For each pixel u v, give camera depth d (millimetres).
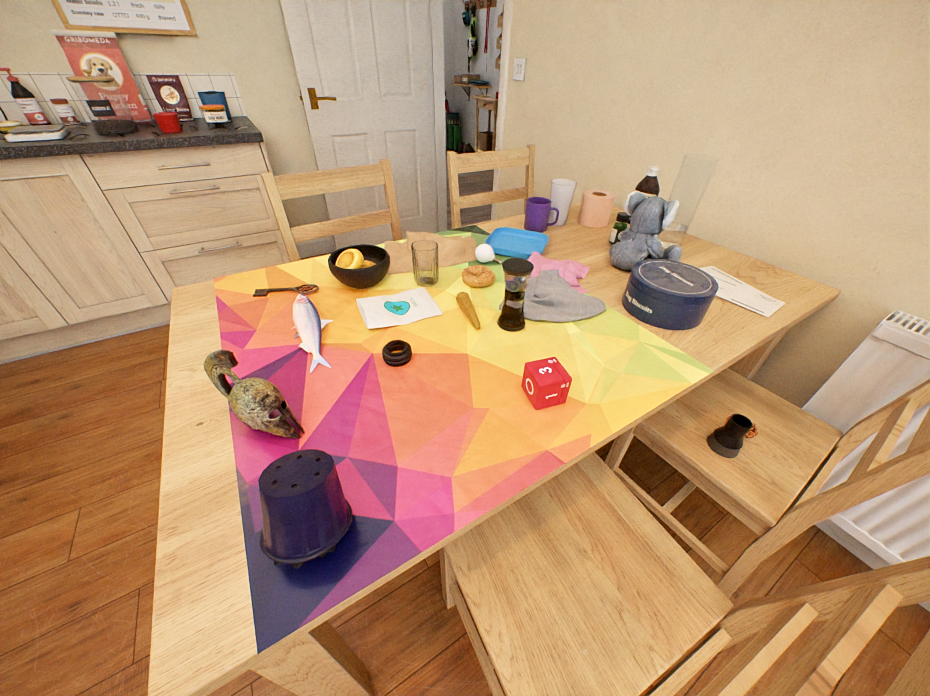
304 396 607
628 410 600
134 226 1648
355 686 713
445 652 924
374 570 405
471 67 5148
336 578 398
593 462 861
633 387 642
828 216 951
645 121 1277
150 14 1693
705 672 905
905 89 783
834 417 975
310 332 711
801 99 925
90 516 1169
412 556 417
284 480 377
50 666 885
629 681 558
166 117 1557
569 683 555
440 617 981
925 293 850
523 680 556
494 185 2114
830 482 1031
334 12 1935
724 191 1137
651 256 965
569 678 559
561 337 753
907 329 808
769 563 1107
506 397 616
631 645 593
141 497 1222
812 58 886
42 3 1533
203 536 430
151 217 1668
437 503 467
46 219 1495
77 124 1635
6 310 1581
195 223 1768
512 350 716
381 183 1273
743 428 829
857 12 806
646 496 1074
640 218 934
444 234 1173
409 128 2467
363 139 2346
